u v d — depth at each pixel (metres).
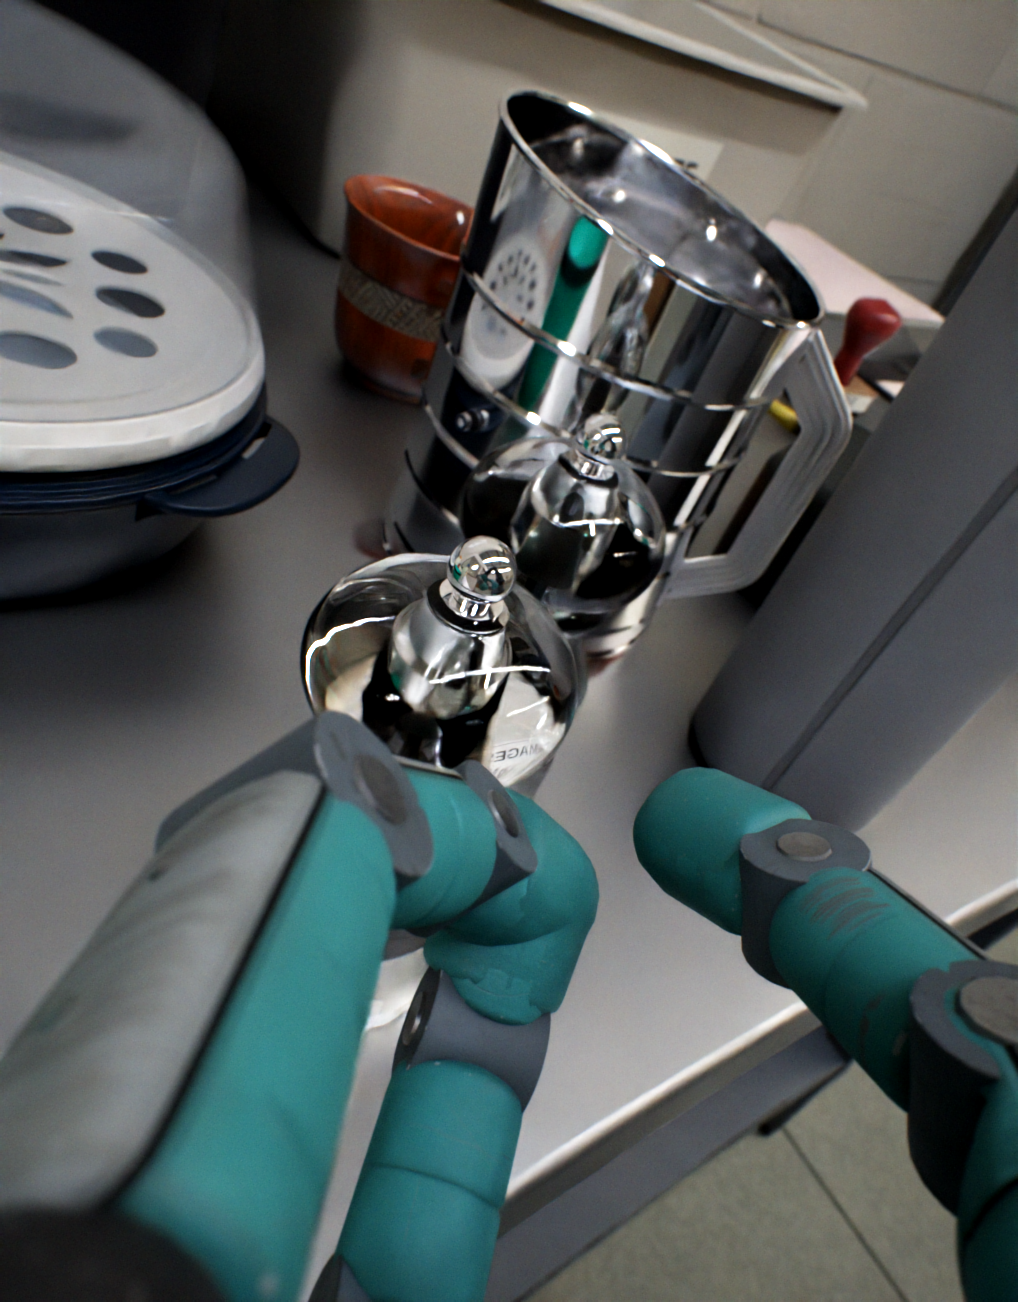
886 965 0.103
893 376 0.759
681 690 0.358
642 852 0.141
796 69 0.681
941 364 0.246
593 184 0.343
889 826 0.340
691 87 0.569
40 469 0.234
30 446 0.230
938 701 0.275
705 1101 1.016
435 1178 0.111
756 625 0.308
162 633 0.287
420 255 0.396
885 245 1.306
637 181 0.344
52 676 0.262
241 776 0.083
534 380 0.280
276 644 0.300
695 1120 0.996
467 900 0.106
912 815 0.349
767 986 0.267
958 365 0.240
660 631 0.383
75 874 0.222
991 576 0.248
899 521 0.255
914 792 0.361
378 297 0.413
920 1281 1.185
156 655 0.280
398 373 0.433
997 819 0.366
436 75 0.492
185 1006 0.050
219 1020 0.051
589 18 0.496
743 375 0.280
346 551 0.350
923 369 0.254
